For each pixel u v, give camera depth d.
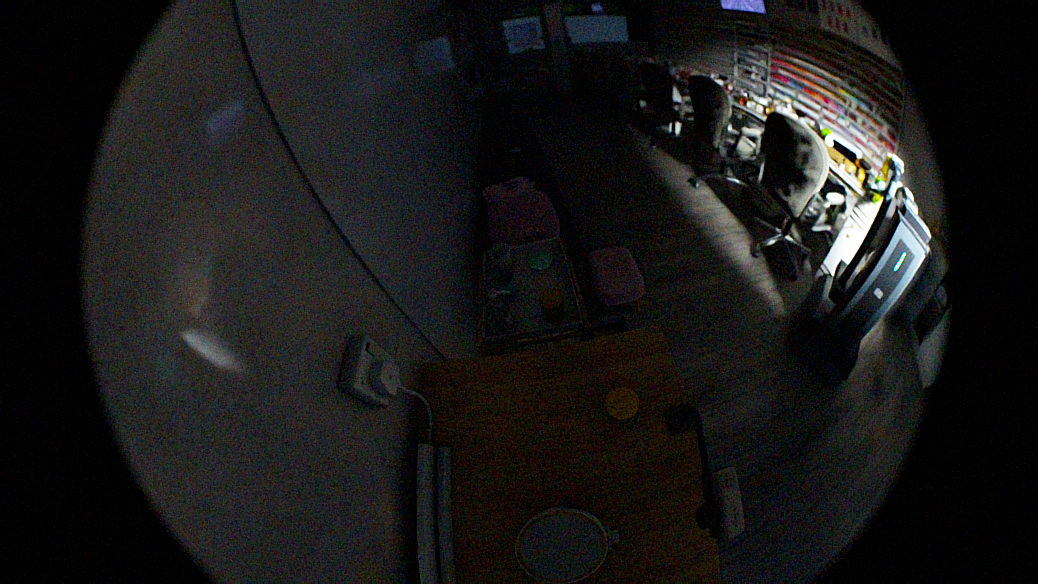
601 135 3.000
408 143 0.677
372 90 0.481
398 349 0.491
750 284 1.256
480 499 0.347
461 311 0.916
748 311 1.153
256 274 0.207
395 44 0.595
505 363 0.526
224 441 0.105
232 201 0.174
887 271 0.288
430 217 0.781
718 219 1.674
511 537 0.291
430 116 0.898
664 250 1.592
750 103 1.354
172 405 0.062
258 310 0.203
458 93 1.507
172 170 0.086
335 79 0.343
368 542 0.208
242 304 0.181
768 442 0.676
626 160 2.464
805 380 0.764
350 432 0.293
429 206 0.786
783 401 0.765
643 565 0.206
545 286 0.919
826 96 1.021
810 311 0.812
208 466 0.071
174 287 0.096
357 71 0.413
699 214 1.750
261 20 0.132
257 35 0.139
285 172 0.259
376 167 0.498
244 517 0.074
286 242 0.260
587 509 0.307
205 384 0.110
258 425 0.156
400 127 0.630
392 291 0.503
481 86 3.195
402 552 0.252
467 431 0.440
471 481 0.372
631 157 2.495
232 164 0.169
